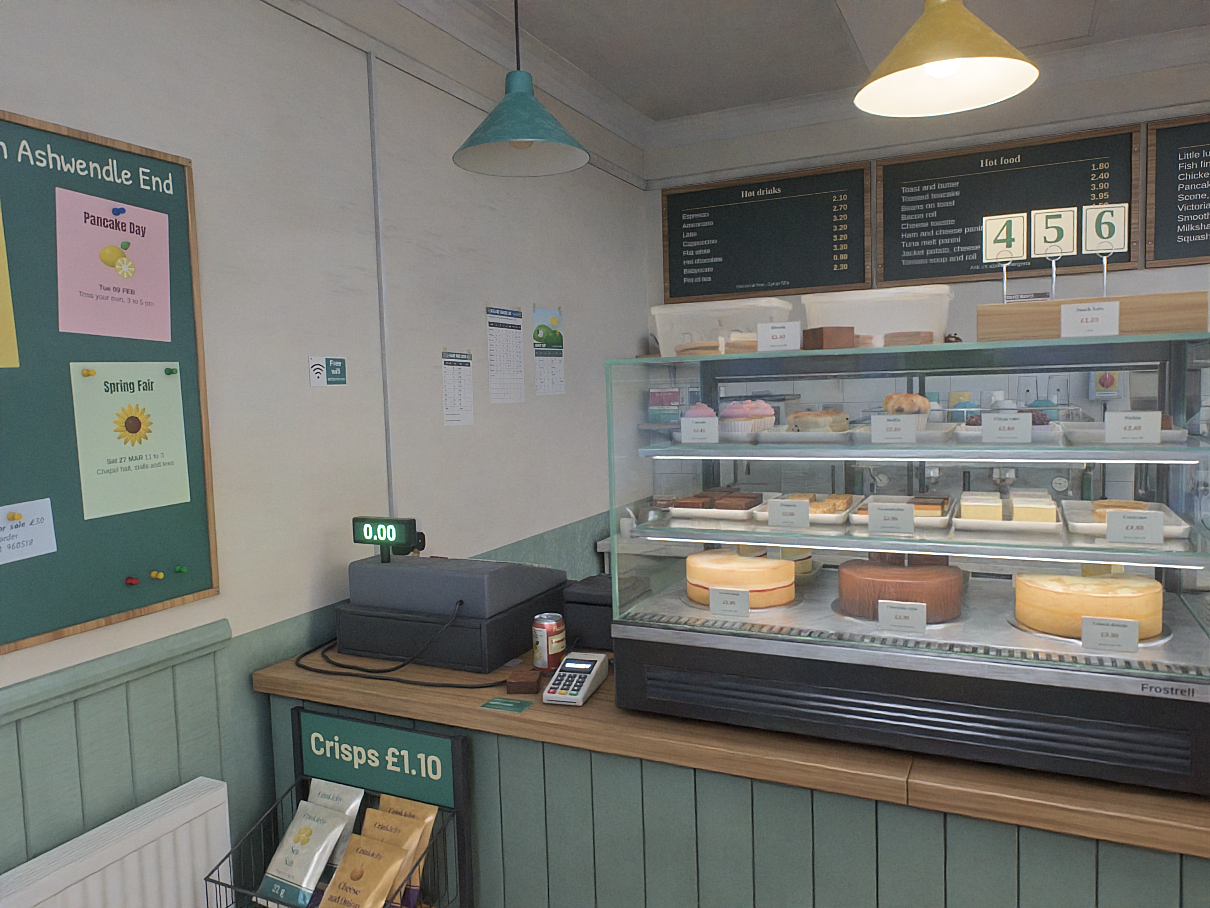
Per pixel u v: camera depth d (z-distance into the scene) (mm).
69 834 1460
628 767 1462
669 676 1432
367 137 2127
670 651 1430
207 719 1710
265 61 1836
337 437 2036
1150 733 1136
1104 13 2642
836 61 2972
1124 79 2936
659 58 2895
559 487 3036
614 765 1474
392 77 2211
